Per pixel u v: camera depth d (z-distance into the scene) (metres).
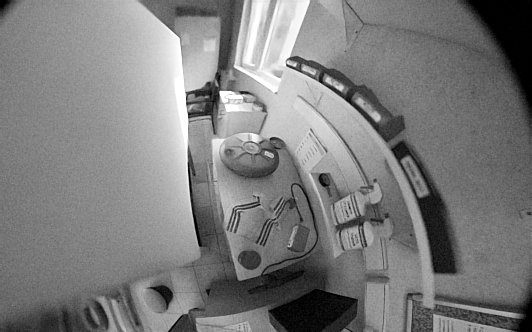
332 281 0.459
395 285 0.117
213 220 1.308
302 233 0.528
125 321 0.494
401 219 0.143
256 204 0.609
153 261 0.118
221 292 0.762
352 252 0.360
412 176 0.062
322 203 0.410
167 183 0.252
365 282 0.229
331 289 0.451
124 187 0.088
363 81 0.121
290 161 0.746
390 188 0.180
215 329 0.359
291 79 0.435
